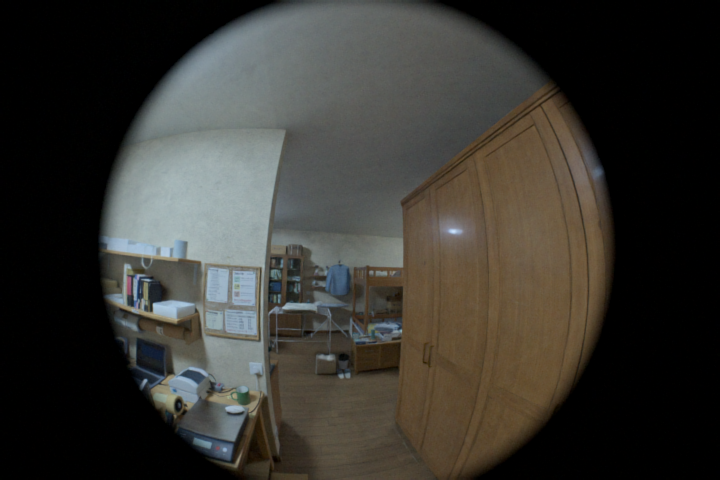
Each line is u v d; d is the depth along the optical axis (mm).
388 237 5128
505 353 586
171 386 562
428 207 1273
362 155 1559
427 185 1281
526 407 394
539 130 443
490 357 651
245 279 1006
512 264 628
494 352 637
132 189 831
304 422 1373
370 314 4444
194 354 854
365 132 1262
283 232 4484
